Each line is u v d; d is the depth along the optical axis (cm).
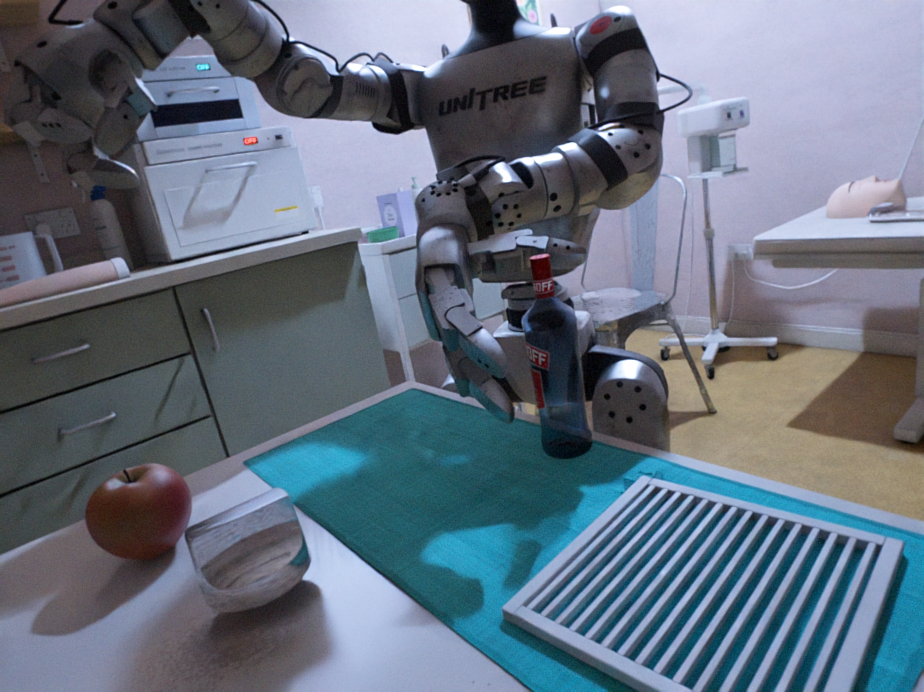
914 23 193.2
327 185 203.0
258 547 33.9
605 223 300.7
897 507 143.9
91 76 46.6
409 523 40.2
